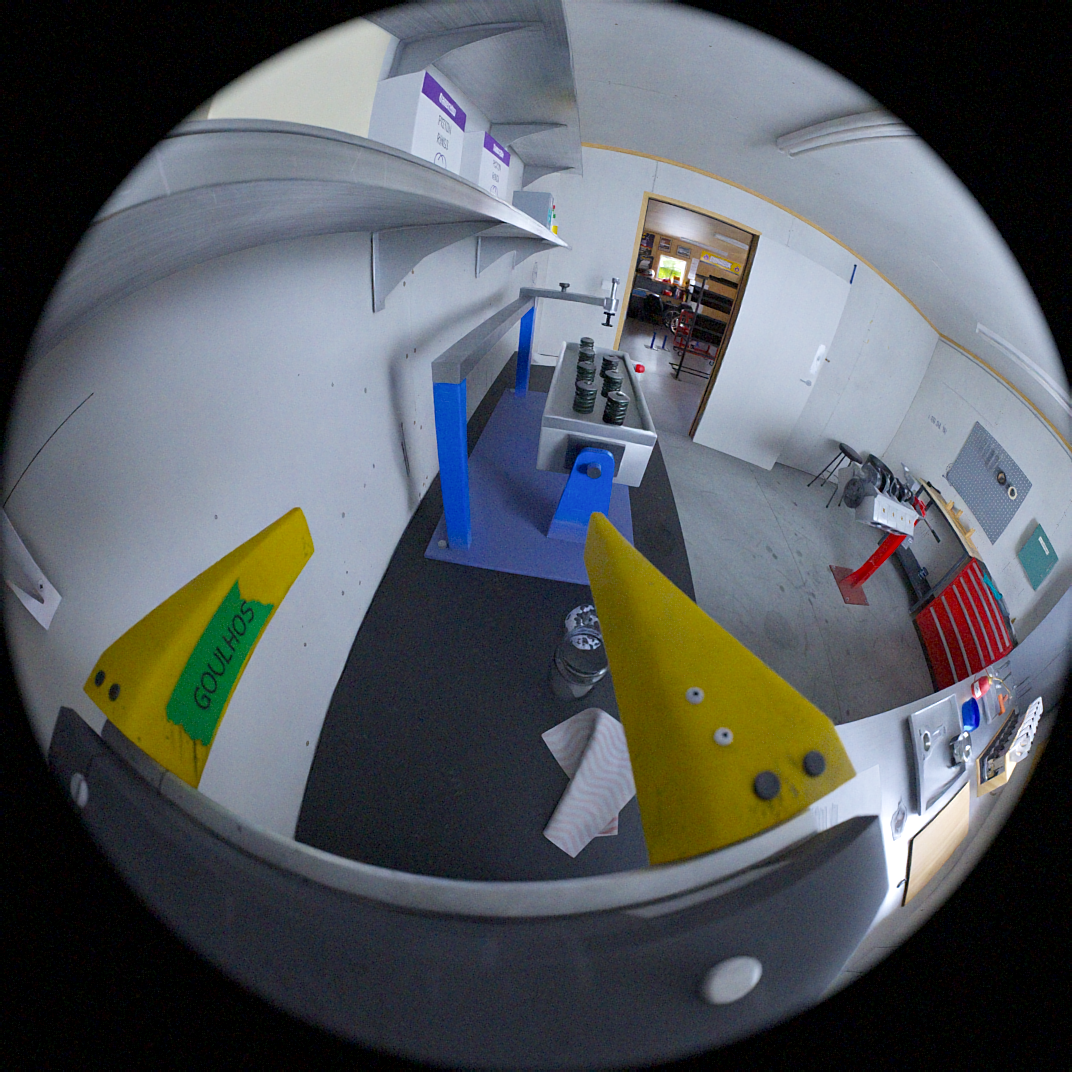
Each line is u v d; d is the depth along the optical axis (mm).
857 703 1284
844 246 1287
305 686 363
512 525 716
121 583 101
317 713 387
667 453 2804
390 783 360
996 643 651
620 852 321
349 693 442
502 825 344
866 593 1919
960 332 840
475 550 660
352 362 375
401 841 302
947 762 262
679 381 4320
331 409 361
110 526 90
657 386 3988
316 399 325
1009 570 724
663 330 7226
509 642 547
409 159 60
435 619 558
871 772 344
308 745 353
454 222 286
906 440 2200
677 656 51
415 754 399
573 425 556
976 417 1076
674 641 54
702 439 2979
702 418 2836
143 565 125
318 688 396
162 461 136
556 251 2032
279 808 251
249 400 221
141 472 116
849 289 1443
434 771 386
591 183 1563
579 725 459
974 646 895
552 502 780
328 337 308
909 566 1914
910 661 1450
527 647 544
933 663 1323
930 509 1868
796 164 607
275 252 170
